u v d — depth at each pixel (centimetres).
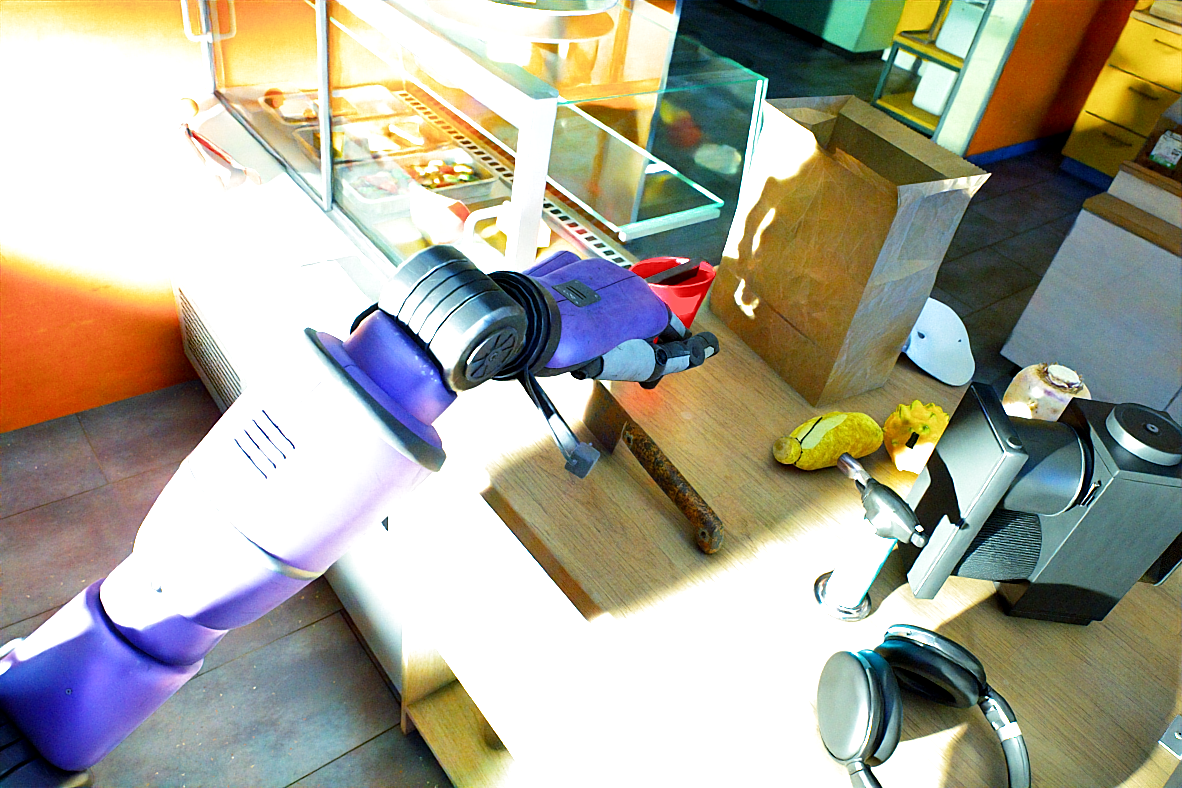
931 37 466.1
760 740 72.4
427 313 58.6
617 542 87.4
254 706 160.7
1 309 185.7
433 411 60.4
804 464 98.8
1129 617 90.9
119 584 56.9
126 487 196.1
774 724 73.9
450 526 121.4
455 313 58.1
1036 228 411.5
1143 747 78.1
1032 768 74.5
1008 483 75.4
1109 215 251.5
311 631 175.4
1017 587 86.3
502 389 103.5
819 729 73.7
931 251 103.6
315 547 57.2
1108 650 86.8
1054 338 275.7
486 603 113.1
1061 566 82.3
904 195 92.2
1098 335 264.4
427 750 159.8
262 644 171.1
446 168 181.6
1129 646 87.7
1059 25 432.9
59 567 176.6
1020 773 70.6
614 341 75.2
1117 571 82.5
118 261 196.4
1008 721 73.2
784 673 78.2
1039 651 85.2
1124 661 85.9
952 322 127.5
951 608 87.8
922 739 75.0
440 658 152.2
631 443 91.9
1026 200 438.9
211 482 55.4
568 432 64.0
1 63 159.4
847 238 100.1
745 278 117.2
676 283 114.4
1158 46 428.0
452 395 61.8
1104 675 84.1
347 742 158.4
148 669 56.1
